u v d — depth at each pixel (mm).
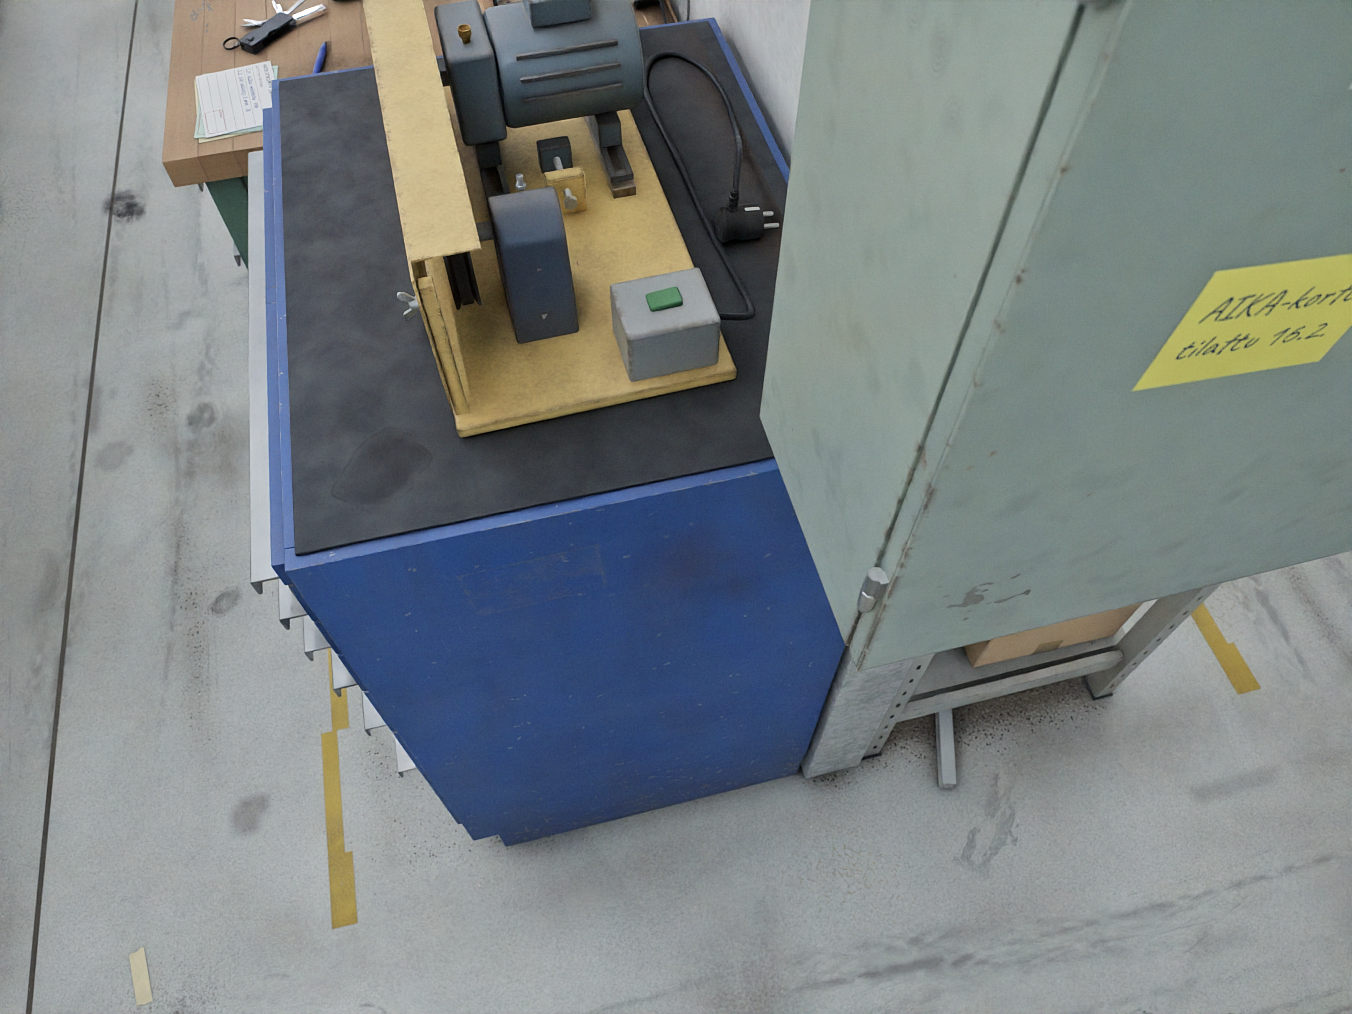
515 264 839
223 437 2101
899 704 1512
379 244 998
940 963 1533
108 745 1722
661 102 1132
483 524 816
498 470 842
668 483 840
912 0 369
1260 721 1755
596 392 872
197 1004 1495
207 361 2221
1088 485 487
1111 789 1686
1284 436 497
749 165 1069
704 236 1006
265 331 1027
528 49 922
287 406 885
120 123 2708
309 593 827
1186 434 467
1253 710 1766
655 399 886
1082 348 383
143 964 1524
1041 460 452
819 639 1200
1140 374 410
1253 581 1914
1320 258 371
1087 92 279
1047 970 1527
